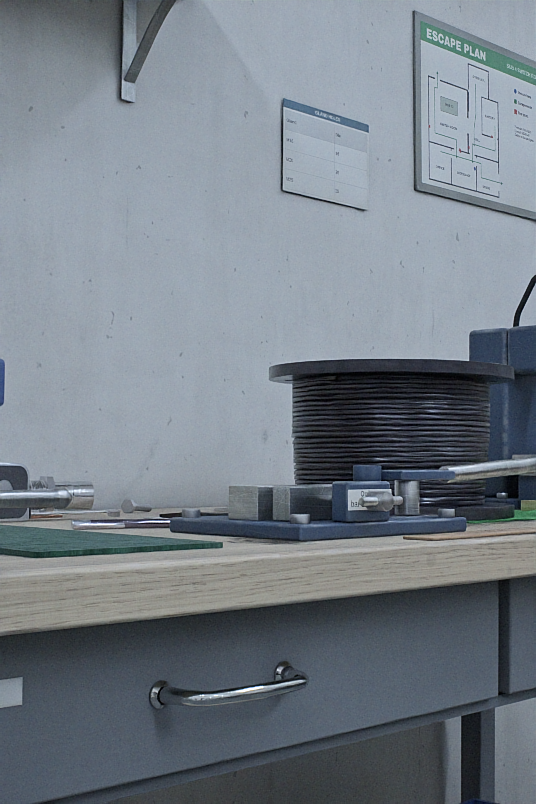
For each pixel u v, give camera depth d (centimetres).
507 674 119.4
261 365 187.4
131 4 170.2
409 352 213.8
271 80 191.0
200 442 177.9
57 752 80.7
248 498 109.2
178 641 88.6
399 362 136.4
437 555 101.9
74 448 161.8
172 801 171.9
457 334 224.2
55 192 160.8
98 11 166.8
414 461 139.0
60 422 160.3
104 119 167.0
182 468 175.3
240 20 186.5
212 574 83.7
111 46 168.3
